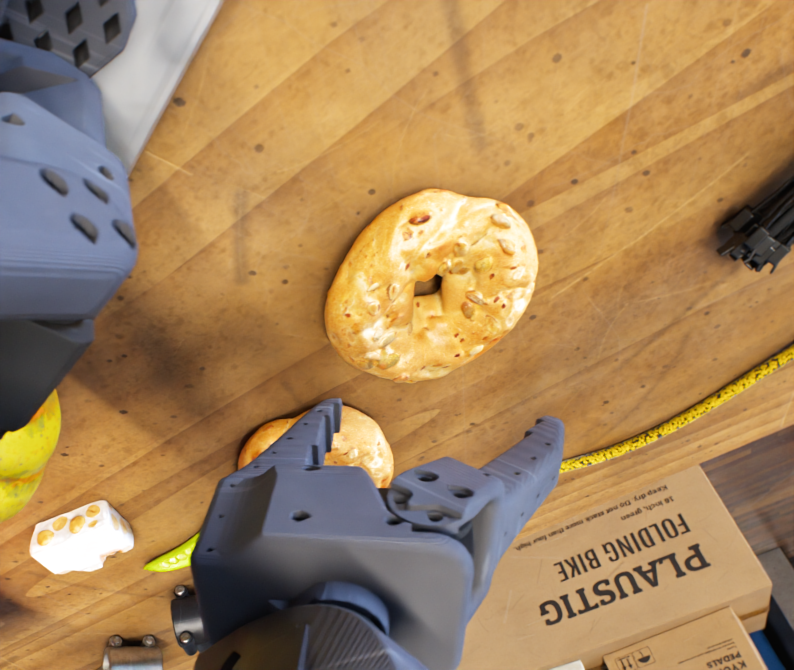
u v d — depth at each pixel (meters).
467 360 0.331
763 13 0.239
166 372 0.337
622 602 1.638
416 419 0.401
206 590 0.170
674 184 0.294
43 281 0.109
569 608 1.696
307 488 0.168
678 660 1.583
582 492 0.506
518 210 0.293
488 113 0.255
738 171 0.294
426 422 0.405
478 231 0.271
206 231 0.277
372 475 0.385
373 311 0.288
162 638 0.588
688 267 0.337
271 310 0.316
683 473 1.675
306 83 0.235
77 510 0.415
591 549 1.722
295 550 0.156
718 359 0.402
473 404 0.398
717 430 0.467
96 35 0.186
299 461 0.202
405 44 0.230
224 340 0.327
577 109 0.259
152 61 0.208
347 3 0.216
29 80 0.177
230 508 0.177
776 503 2.604
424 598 0.159
